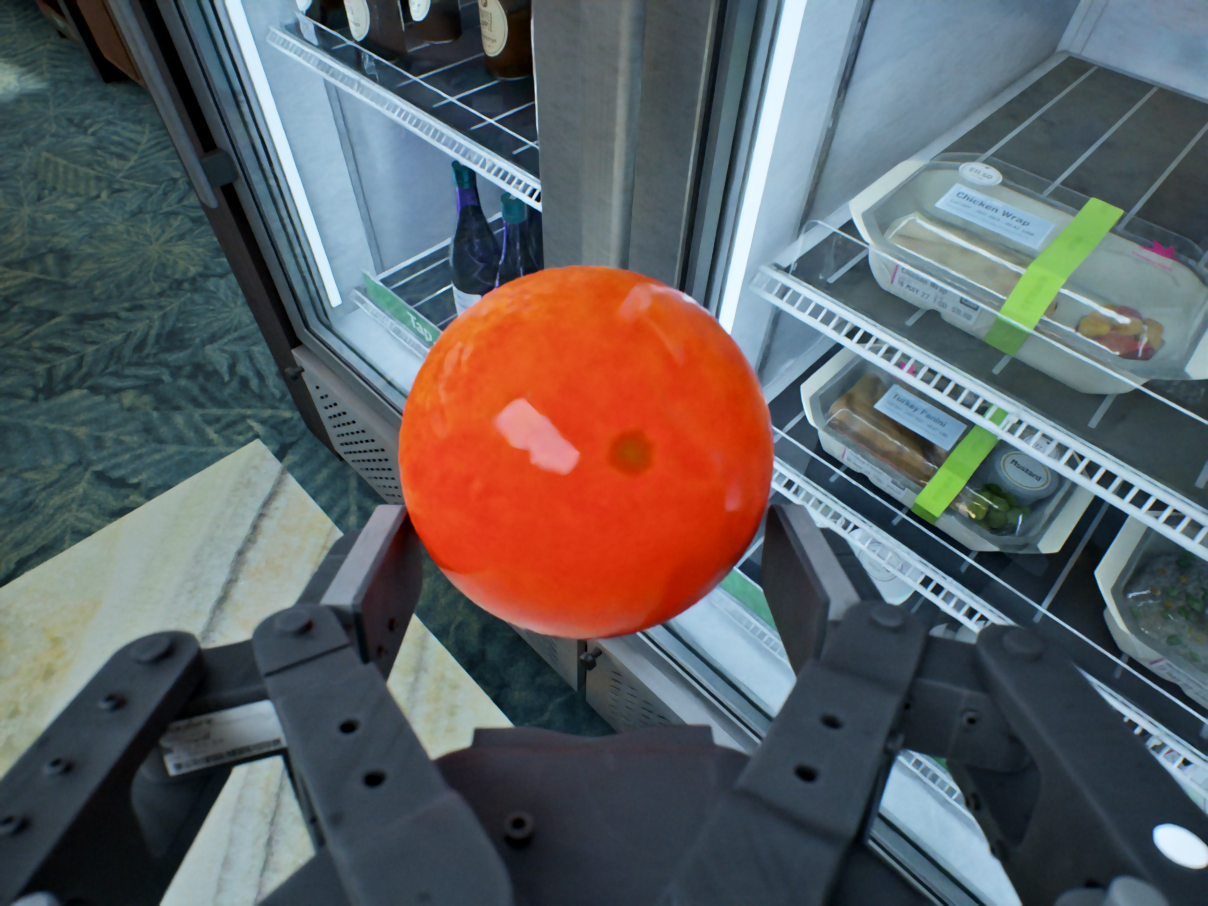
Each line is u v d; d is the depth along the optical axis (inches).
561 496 4.44
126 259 78.53
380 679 3.48
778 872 2.47
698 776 3.25
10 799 3.04
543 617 5.01
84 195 85.88
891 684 3.76
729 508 4.87
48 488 59.43
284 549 21.12
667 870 2.82
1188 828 2.96
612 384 4.49
